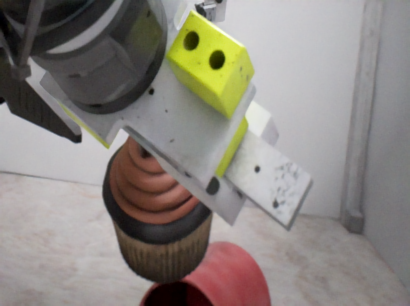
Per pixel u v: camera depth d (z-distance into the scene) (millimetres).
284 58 1119
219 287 648
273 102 1123
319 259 991
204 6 585
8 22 354
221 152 365
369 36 1100
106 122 386
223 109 360
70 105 396
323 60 1121
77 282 837
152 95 383
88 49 344
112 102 380
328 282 930
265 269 938
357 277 956
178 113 375
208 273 657
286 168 370
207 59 357
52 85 404
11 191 1053
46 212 1003
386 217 1022
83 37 340
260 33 1115
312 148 1129
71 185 1108
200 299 737
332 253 1015
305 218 1122
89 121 389
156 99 382
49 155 1117
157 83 384
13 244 900
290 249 1007
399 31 1034
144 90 384
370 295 913
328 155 1131
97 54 347
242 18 1113
